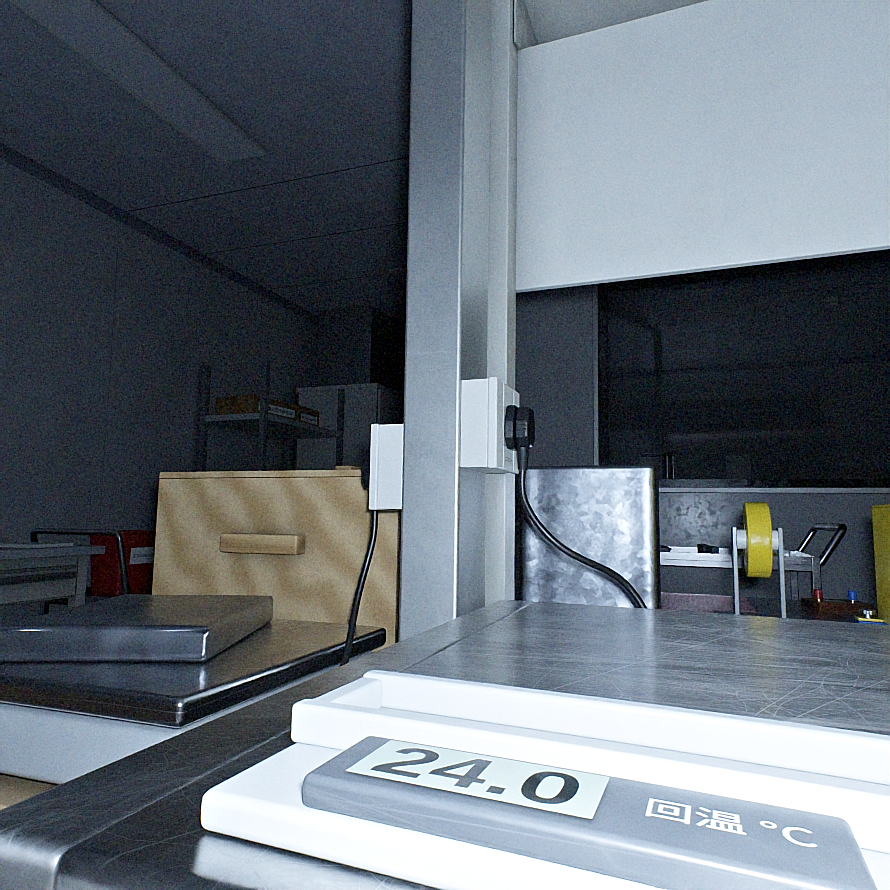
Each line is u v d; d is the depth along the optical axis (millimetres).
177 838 164
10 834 168
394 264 3911
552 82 773
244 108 2448
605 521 818
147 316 3464
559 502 841
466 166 645
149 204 3220
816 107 668
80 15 2003
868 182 644
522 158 777
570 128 759
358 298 4532
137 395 3389
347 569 811
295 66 2216
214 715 491
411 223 650
